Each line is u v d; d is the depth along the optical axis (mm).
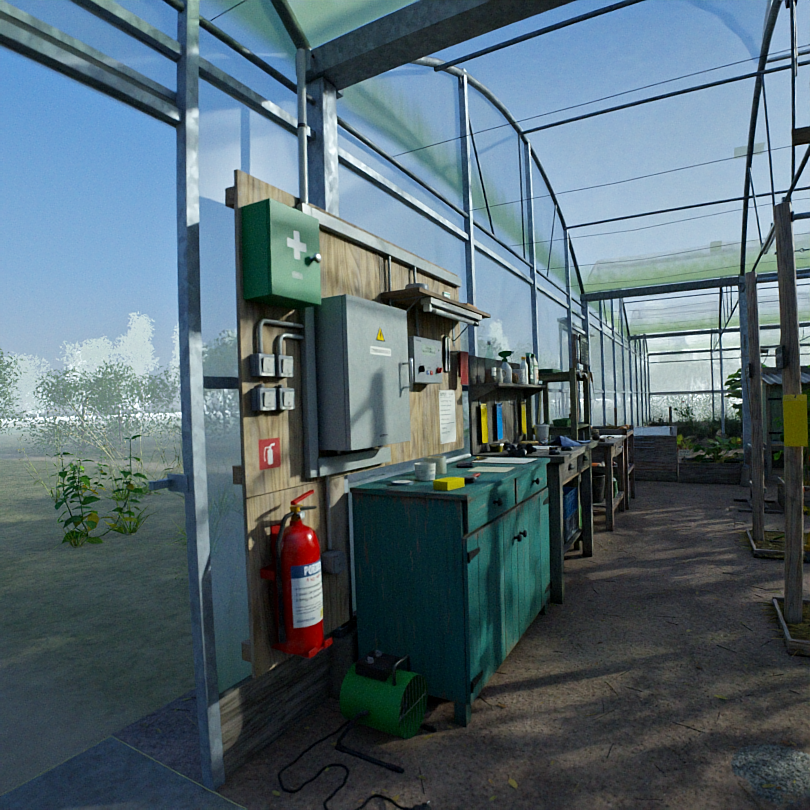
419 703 1783
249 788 1568
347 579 2069
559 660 2329
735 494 5934
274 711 1814
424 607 1940
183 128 1548
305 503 1863
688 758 1615
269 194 1739
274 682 1821
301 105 1855
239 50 1757
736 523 4611
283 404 1716
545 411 4707
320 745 1781
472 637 1876
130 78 1441
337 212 2176
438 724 1887
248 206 1612
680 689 2025
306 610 1626
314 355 1884
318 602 1662
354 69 2069
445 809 1464
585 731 1799
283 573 1624
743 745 1652
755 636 2428
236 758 1652
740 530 4369
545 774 1592
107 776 1613
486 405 3301
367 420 1938
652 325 12093
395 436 2113
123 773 1630
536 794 1507
